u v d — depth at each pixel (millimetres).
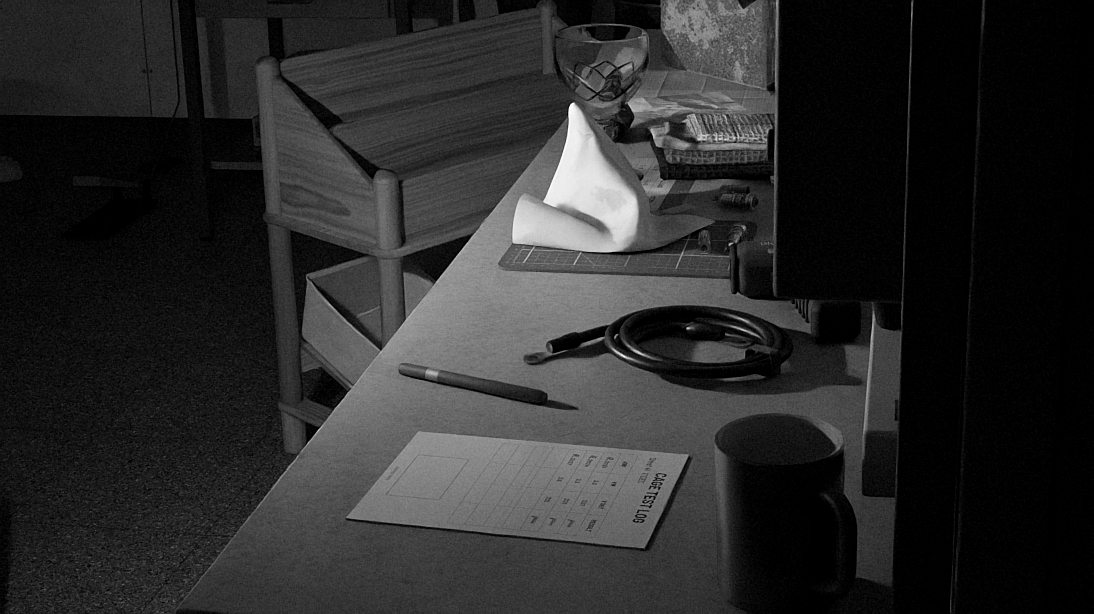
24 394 3845
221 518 3244
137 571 3057
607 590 1093
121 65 5542
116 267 4675
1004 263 918
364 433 1332
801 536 1036
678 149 2004
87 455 3528
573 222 1737
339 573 1123
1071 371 941
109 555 3116
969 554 971
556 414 1356
